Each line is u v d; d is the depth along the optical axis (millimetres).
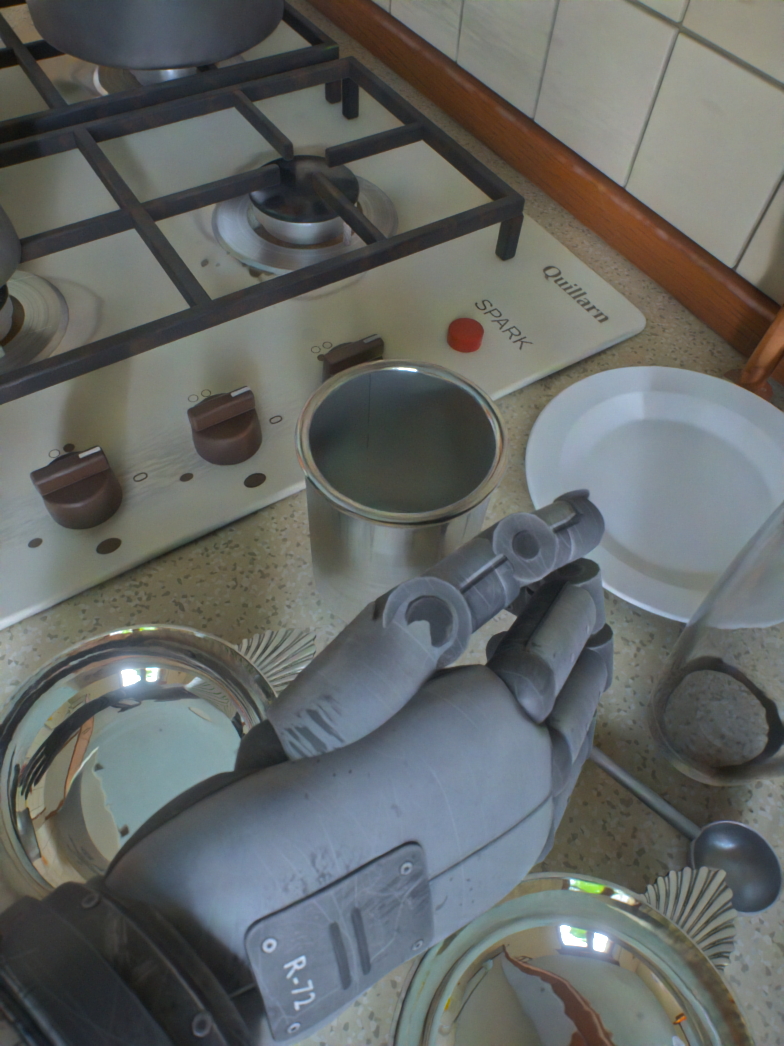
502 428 273
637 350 457
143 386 413
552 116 516
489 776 157
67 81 597
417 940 158
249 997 139
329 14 685
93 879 145
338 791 145
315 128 572
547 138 526
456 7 551
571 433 398
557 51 487
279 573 358
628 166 479
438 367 290
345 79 557
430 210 518
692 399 416
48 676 287
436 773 151
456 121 596
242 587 352
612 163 489
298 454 263
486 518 381
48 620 338
